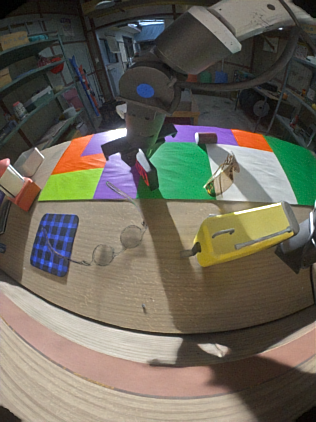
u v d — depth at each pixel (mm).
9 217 348
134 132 189
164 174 339
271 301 182
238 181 311
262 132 1550
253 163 336
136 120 163
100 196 329
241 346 117
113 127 1928
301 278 185
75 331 143
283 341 85
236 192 298
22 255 274
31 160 406
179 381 64
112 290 230
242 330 174
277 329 129
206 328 183
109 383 52
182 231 271
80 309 213
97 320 221
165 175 338
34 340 70
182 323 193
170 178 332
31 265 260
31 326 94
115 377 63
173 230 274
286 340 84
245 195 292
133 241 272
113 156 395
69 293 229
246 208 278
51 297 223
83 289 233
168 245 262
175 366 91
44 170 430
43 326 111
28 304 160
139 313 208
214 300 206
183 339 173
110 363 85
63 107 1544
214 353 115
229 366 75
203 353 120
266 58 973
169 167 349
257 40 813
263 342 107
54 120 1324
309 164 326
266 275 209
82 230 293
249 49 1130
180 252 237
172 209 295
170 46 60
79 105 1790
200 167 340
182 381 63
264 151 359
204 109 2066
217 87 71
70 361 66
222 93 2358
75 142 480
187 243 260
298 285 180
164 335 192
